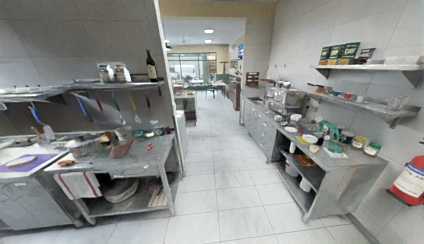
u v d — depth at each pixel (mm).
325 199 1245
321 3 1670
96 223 1479
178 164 1869
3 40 1174
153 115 1607
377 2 1136
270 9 2717
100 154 1262
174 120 1660
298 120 1945
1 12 1099
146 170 1226
